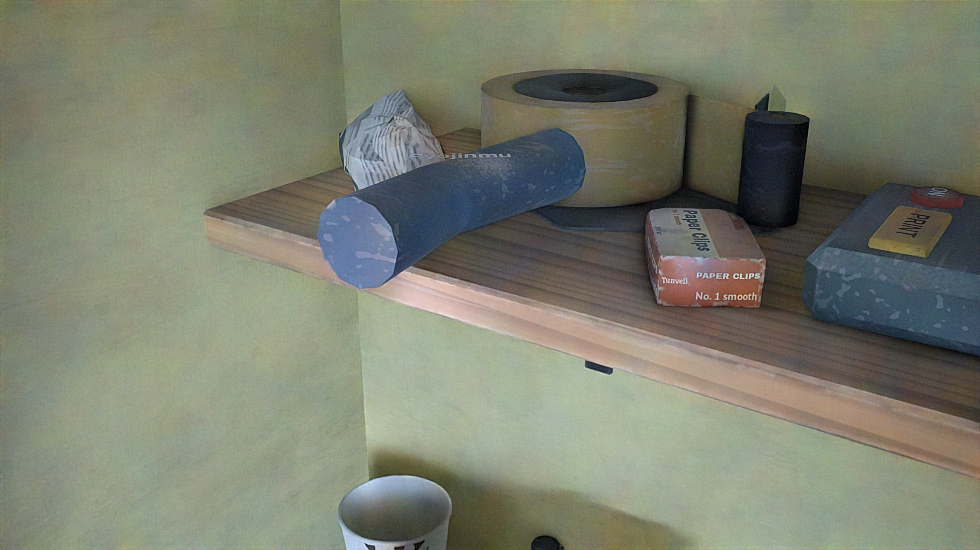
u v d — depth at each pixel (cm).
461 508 76.6
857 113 49.2
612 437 65.3
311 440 75.1
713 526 62.7
